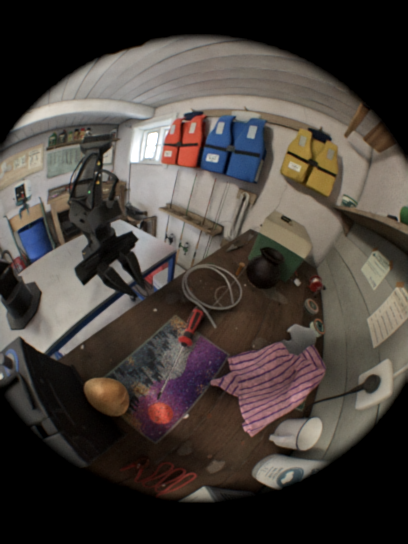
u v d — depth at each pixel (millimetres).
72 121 485
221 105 556
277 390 190
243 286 471
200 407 181
